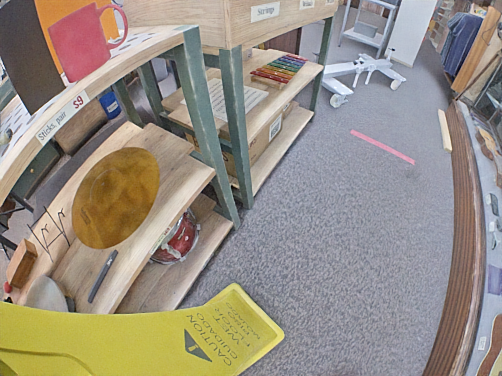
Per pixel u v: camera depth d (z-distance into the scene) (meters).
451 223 1.035
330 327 0.720
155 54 0.234
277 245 0.919
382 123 1.501
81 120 1.023
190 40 0.277
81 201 0.428
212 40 0.378
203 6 0.313
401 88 1.936
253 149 0.956
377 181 1.170
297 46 1.603
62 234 0.373
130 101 0.598
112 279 0.348
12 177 0.091
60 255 0.337
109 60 0.198
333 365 0.620
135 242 0.412
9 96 0.408
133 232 0.424
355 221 1.014
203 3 0.307
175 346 0.164
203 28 0.359
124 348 0.095
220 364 0.209
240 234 0.933
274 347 0.661
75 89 0.157
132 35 0.268
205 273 0.812
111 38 0.253
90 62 0.166
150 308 0.605
